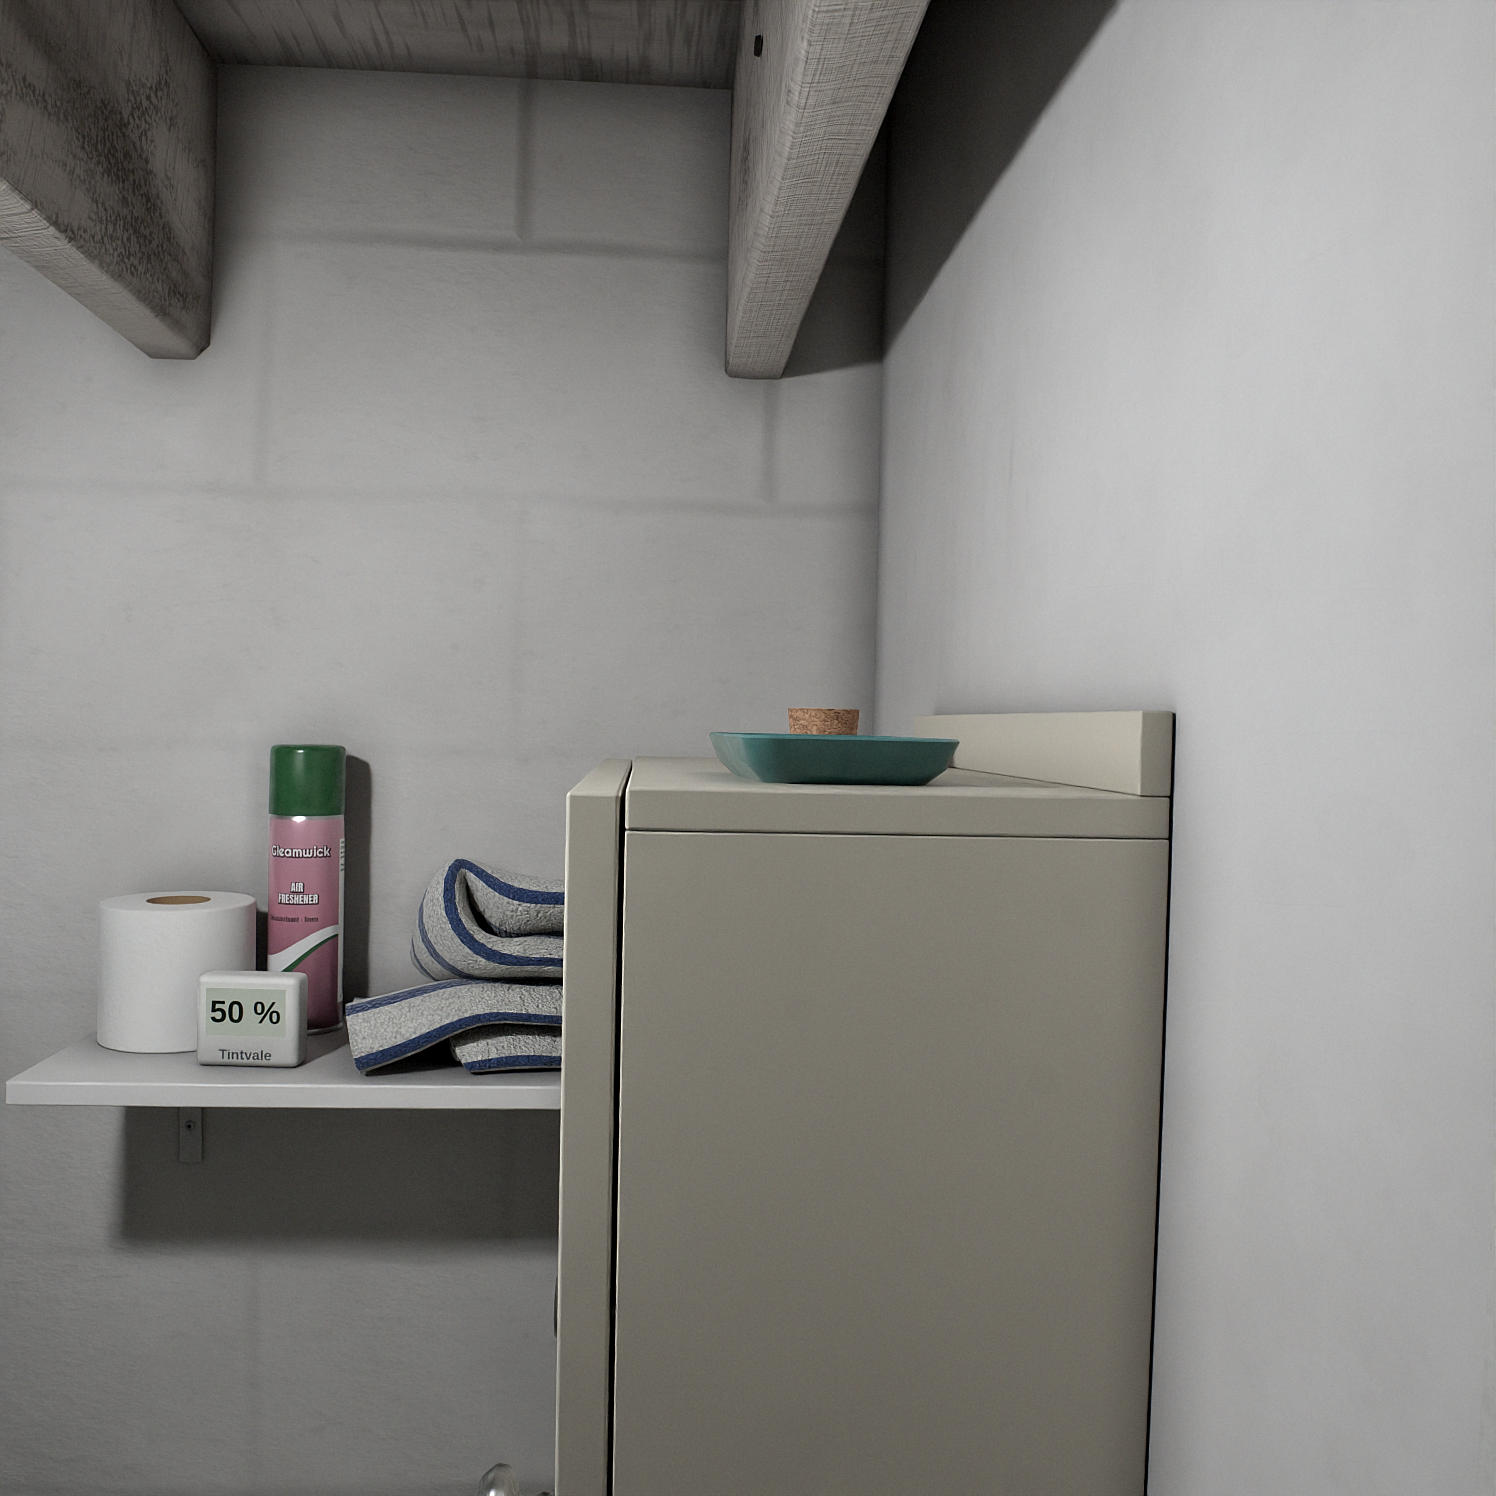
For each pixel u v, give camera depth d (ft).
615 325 3.344
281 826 3.082
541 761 3.353
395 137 3.289
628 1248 1.421
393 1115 3.343
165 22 2.891
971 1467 1.458
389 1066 2.839
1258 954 1.248
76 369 3.240
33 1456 3.289
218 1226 3.314
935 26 2.803
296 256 3.276
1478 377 0.926
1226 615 1.335
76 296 2.781
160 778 3.279
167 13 2.901
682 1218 1.425
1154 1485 1.456
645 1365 1.426
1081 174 1.816
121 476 3.254
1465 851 0.932
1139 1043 1.462
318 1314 3.339
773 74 2.118
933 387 2.762
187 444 3.266
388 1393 3.358
